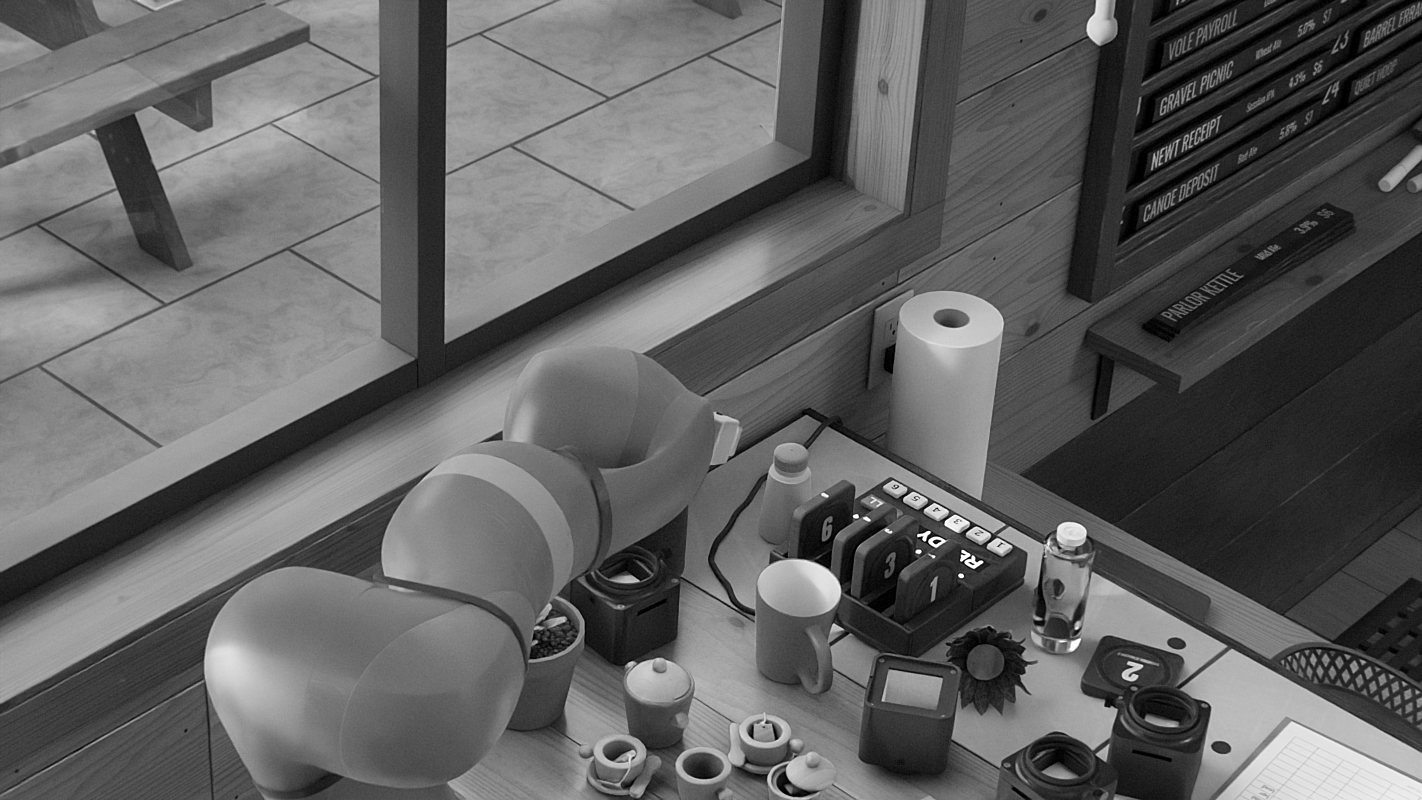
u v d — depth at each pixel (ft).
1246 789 10.057
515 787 9.922
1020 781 9.696
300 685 6.874
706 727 10.221
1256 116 13.522
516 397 7.907
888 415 11.975
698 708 10.302
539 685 10.007
